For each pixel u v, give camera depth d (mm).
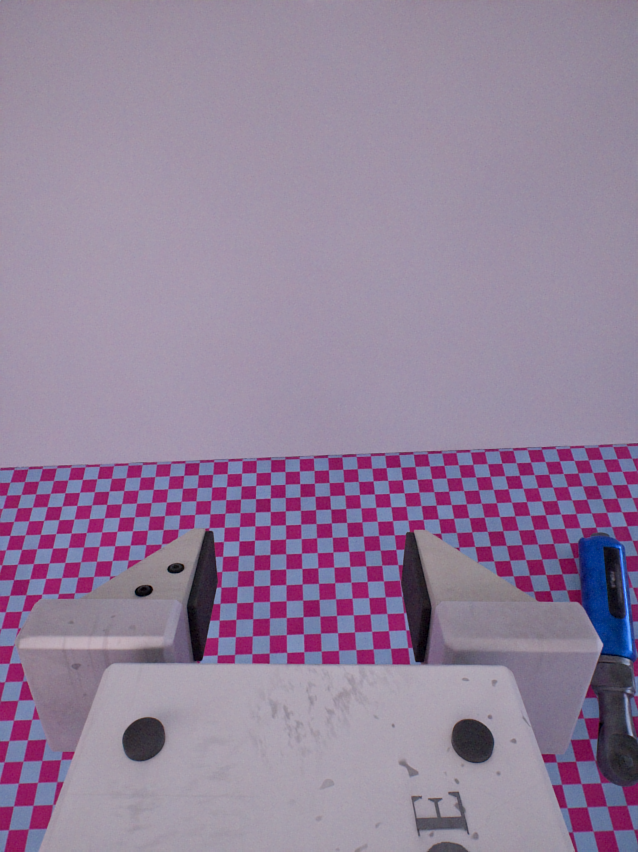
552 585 605
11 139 373
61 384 573
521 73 350
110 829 77
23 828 497
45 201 409
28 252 444
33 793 511
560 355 562
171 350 538
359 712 92
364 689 96
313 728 90
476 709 93
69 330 513
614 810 496
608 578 562
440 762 85
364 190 410
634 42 338
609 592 555
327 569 619
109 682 96
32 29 323
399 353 552
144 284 473
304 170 397
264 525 648
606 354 563
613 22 329
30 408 603
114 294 481
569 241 452
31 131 369
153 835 76
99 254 448
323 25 326
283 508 660
